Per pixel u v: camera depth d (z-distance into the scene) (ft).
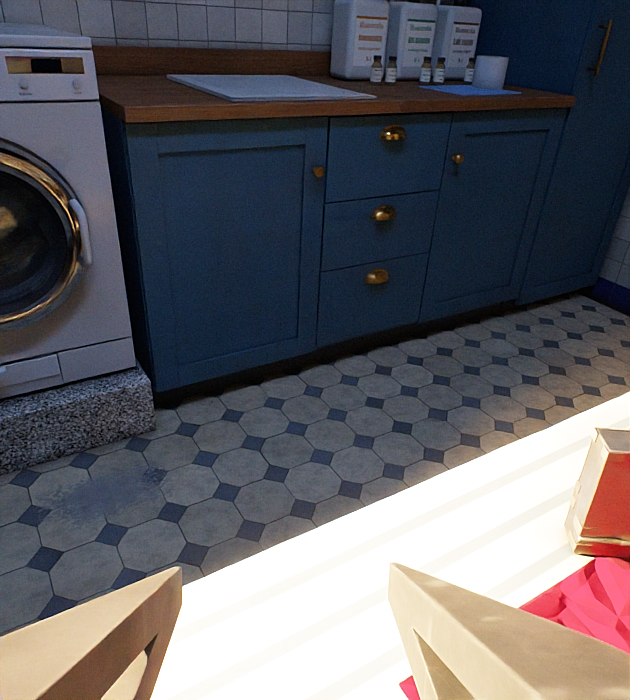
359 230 5.918
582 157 7.289
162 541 4.465
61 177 4.299
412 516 0.982
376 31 6.427
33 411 4.839
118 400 5.223
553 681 0.242
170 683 0.719
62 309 4.768
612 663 0.257
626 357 7.403
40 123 4.045
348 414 6.015
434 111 5.608
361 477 5.207
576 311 8.521
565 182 7.351
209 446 5.456
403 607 0.413
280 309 5.905
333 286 6.099
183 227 4.919
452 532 0.956
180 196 4.773
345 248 5.936
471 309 7.555
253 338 5.902
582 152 7.241
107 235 4.670
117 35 5.690
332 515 4.794
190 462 5.251
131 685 0.350
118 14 5.609
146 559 4.312
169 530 4.561
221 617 0.800
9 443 4.862
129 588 0.378
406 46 6.716
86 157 4.307
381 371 6.778
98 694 0.290
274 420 5.856
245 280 5.510
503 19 7.179
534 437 1.193
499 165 6.573
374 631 0.795
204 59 6.165
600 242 8.436
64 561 4.257
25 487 4.871
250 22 6.288
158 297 5.084
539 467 1.110
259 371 6.470
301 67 6.772
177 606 0.430
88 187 4.417
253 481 5.086
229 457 5.338
